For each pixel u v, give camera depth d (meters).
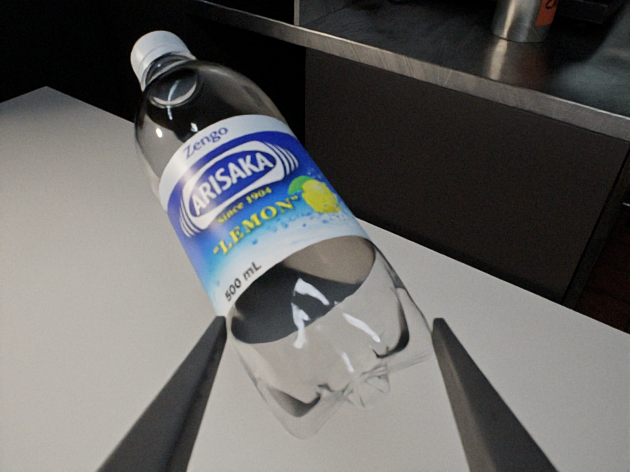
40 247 0.668
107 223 0.708
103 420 0.487
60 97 0.993
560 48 0.906
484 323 0.590
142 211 0.730
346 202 1.110
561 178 0.811
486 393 0.153
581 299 1.730
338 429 0.487
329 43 0.933
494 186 0.886
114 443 0.470
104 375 0.524
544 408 0.509
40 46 1.091
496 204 0.901
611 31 0.985
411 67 0.863
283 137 0.230
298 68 1.506
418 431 0.487
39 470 0.449
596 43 0.931
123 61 1.317
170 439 0.135
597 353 0.562
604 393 0.524
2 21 1.012
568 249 0.865
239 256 0.196
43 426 0.480
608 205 0.792
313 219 0.199
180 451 0.137
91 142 0.869
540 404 0.512
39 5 1.057
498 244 0.940
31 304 0.594
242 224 0.200
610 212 0.796
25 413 0.490
